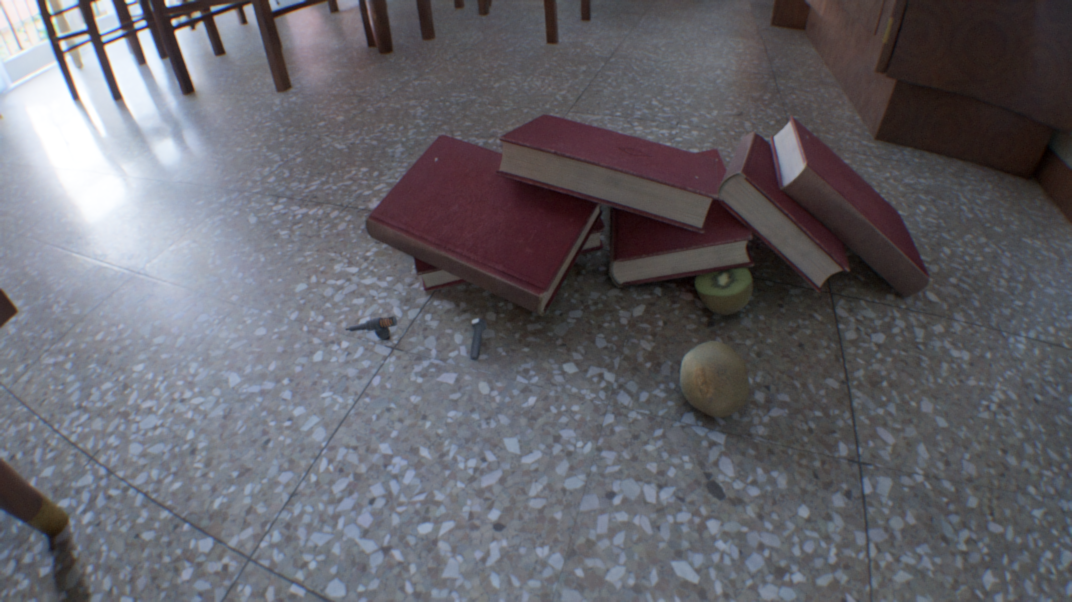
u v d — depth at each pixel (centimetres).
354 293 47.4
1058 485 27.4
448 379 38.9
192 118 93.5
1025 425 32.0
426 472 32.7
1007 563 24.2
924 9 55.7
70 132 99.8
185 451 33.8
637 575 27.1
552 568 27.7
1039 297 43.6
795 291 45.6
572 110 83.0
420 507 30.8
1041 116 56.2
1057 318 41.0
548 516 30.1
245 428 35.5
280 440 34.7
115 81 113.5
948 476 29.9
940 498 28.7
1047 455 29.5
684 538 28.6
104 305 47.4
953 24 55.0
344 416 36.3
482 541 29.0
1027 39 50.3
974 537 26.2
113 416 36.1
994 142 65.1
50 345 42.8
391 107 88.0
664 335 41.8
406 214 43.4
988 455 30.6
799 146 42.7
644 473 32.1
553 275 39.3
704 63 106.2
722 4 174.5
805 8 137.0
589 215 42.4
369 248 53.1
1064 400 33.1
